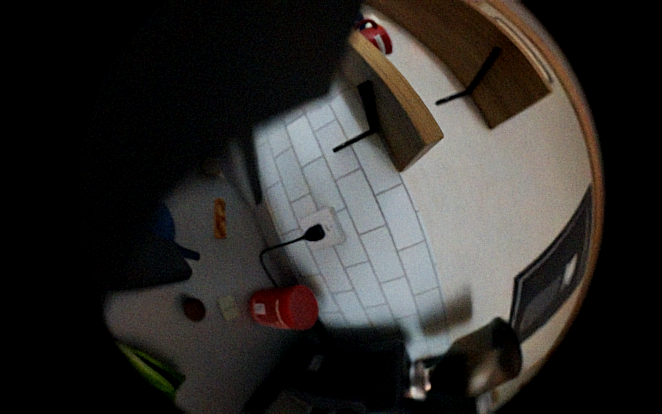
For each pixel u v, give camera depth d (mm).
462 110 280
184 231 230
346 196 377
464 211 297
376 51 127
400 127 167
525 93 95
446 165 308
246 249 378
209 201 324
